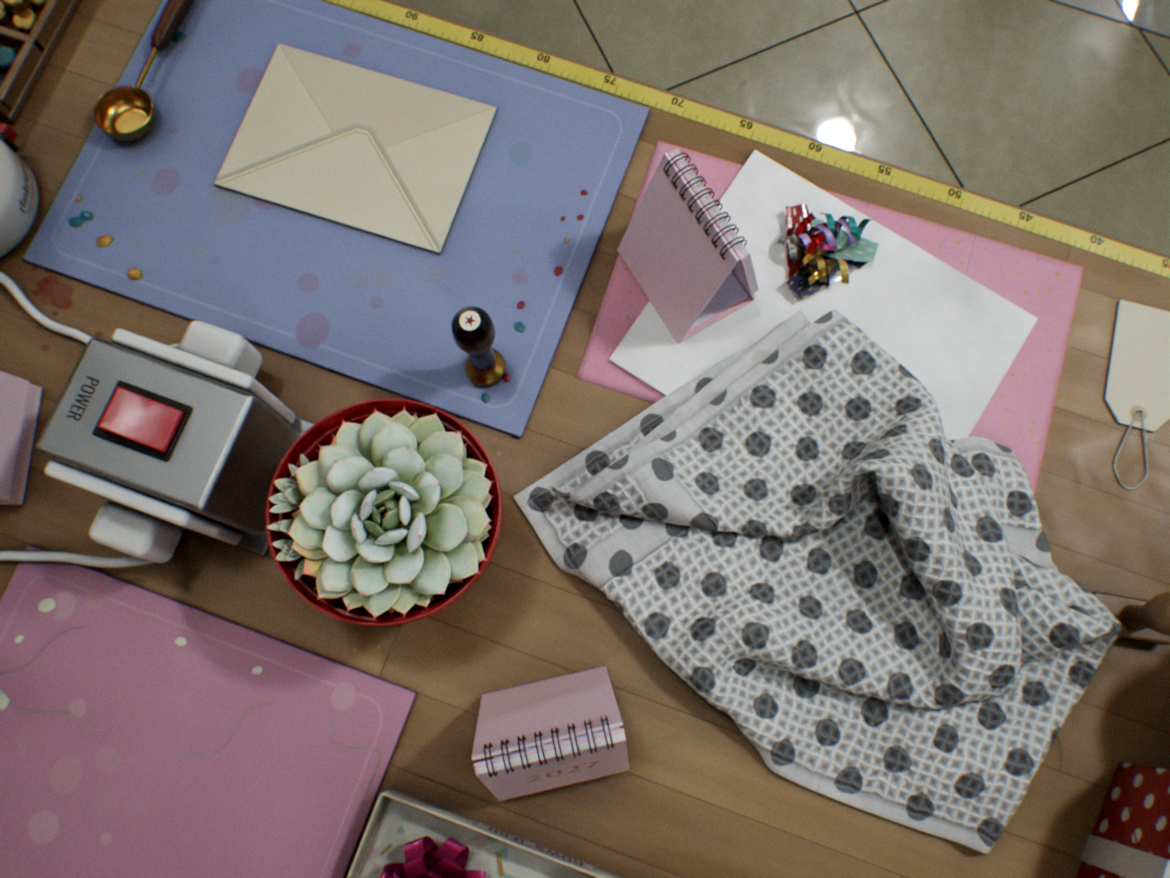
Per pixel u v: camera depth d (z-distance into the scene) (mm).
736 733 576
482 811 565
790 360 614
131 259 638
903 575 589
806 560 587
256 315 630
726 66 1701
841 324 615
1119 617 579
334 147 654
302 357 623
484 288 636
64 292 636
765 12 1726
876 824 565
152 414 508
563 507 604
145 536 527
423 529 480
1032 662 580
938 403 620
